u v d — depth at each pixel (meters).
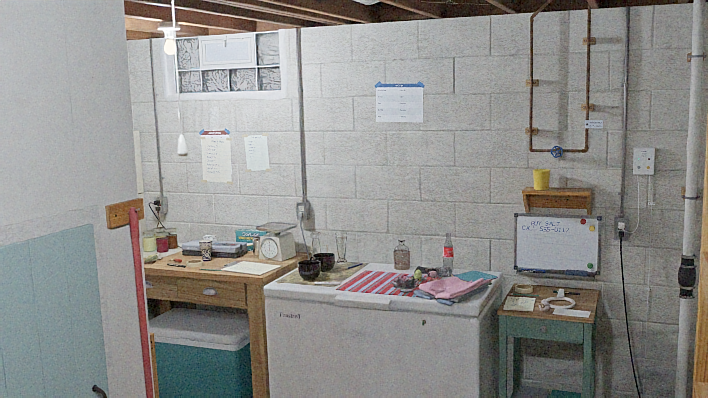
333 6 3.398
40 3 1.860
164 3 2.821
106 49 2.101
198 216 4.540
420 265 4.004
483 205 3.808
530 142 3.592
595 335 3.637
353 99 4.003
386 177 3.998
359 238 4.124
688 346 3.307
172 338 4.105
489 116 3.719
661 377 3.592
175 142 4.516
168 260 4.137
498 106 3.692
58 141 1.937
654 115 3.408
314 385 3.519
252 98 4.249
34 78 1.851
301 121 4.127
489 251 3.836
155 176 4.621
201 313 4.392
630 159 3.484
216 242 4.264
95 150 2.073
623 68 3.429
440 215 3.911
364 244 4.118
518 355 3.813
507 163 3.722
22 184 1.827
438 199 3.900
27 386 1.820
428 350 3.249
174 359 4.128
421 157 3.899
